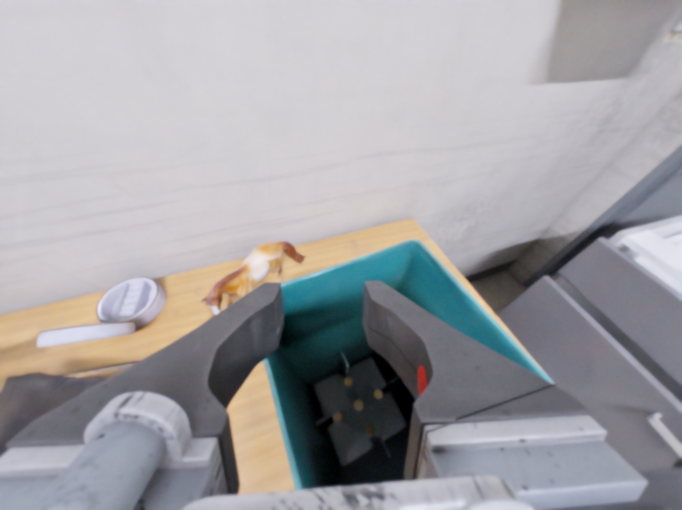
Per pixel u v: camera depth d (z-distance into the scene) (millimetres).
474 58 462
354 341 401
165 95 340
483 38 440
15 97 291
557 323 655
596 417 607
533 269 1398
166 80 329
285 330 291
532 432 52
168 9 284
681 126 807
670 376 552
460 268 1241
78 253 460
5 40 259
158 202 445
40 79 288
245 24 317
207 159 422
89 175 376
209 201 480
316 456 264
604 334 562
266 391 413
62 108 312
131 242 483
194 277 557
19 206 372
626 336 614
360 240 663
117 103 328
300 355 353
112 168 380
